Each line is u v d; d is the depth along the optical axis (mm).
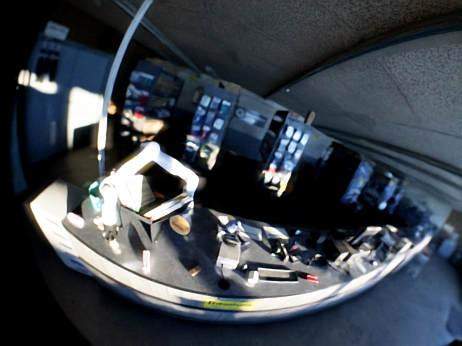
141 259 408
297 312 910
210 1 641
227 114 2308
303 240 1230
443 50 276
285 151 2801
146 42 1758
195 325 576
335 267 967
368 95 1237
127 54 1685
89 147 1423
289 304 723
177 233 712
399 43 420
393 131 1701
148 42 1759
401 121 1270
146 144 533
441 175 1760
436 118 746
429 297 1069
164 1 586
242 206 2938
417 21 265
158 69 1702
